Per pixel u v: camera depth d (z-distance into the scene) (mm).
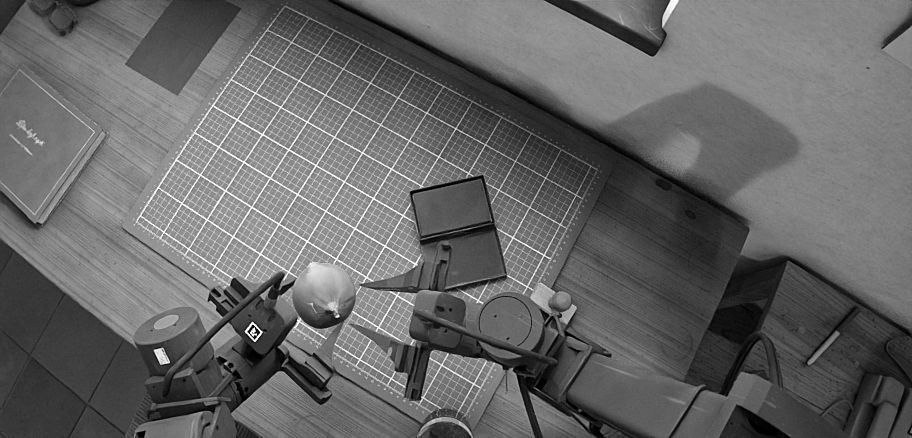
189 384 463
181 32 885
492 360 570
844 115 520
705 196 839
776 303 818
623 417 433
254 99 853
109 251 804
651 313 786
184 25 888
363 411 757
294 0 892
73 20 878
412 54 873
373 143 837
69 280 794
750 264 957
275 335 504
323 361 576
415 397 603
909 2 370
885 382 737
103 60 875
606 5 587
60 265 799
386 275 794
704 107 650
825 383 790
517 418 755
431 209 800
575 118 854
